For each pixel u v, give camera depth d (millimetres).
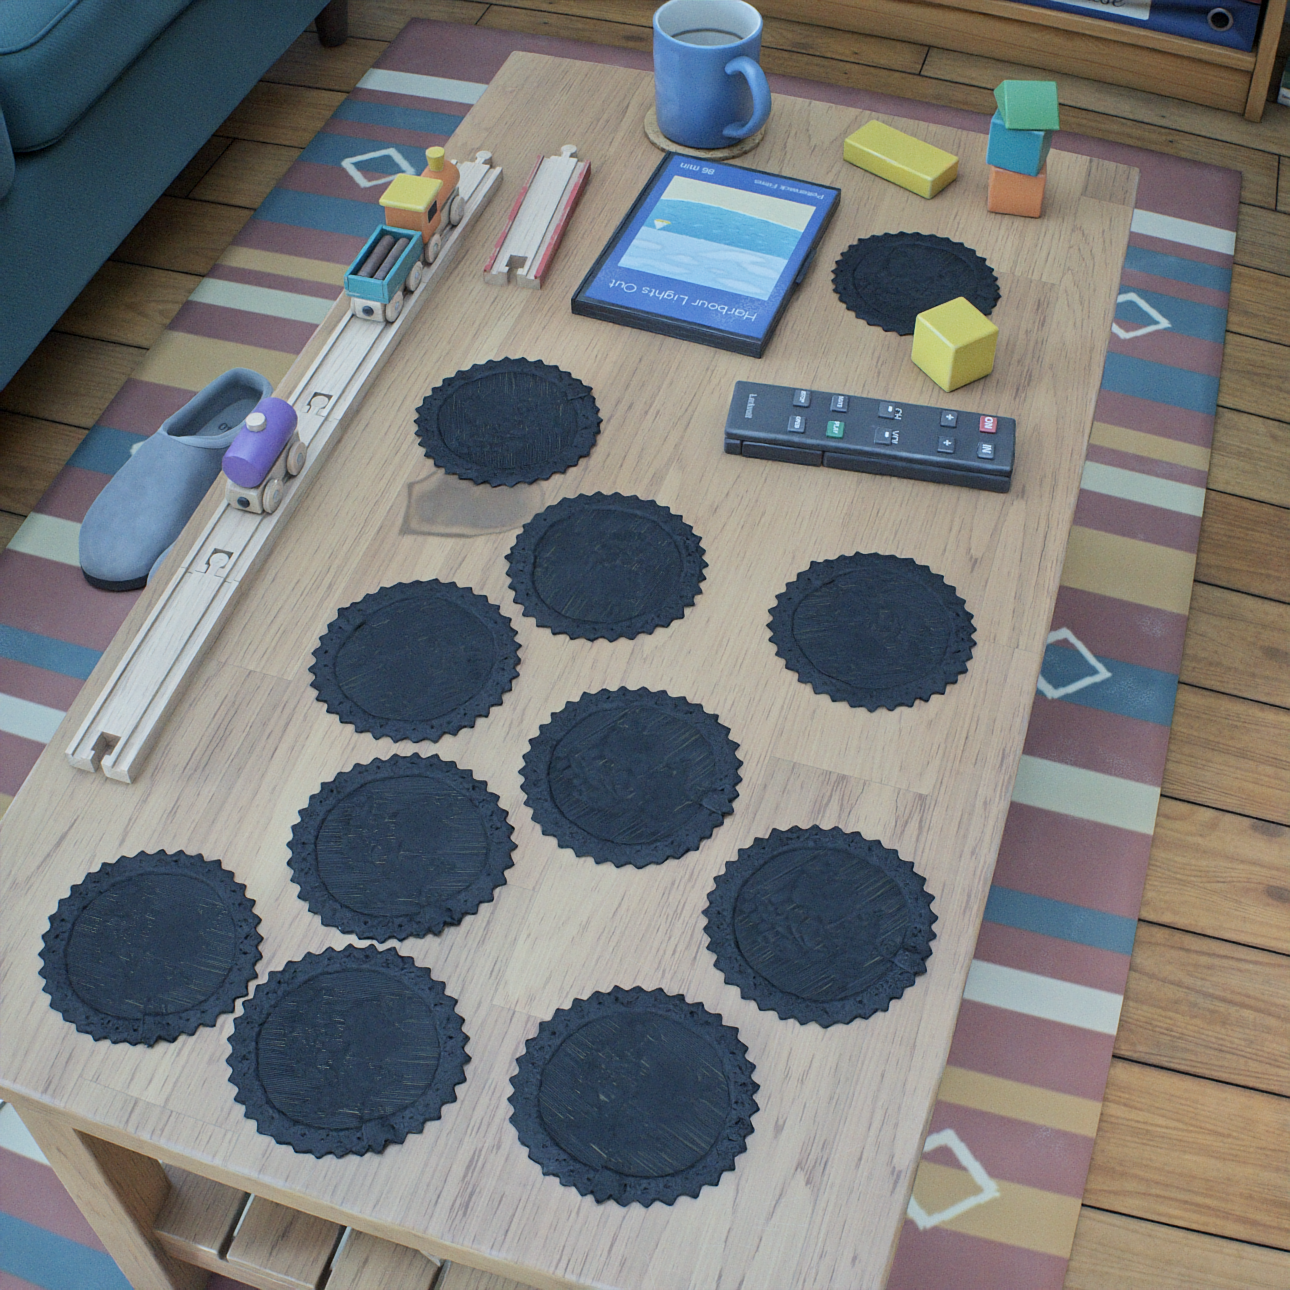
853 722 1005
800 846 950
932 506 1113
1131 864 1451
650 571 1075
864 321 1226
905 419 1132
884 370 1193
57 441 1776
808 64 2222
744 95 1319
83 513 1704
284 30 1999
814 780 980
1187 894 1437
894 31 2256
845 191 1324
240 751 991
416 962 906
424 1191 826
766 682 1023
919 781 979
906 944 911
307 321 1885
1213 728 1546
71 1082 858
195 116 1857
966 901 930
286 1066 866
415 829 957
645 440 1149
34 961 902
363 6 2322
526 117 1386
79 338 1880
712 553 1086
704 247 1255
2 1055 866
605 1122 849
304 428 1139
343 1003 889
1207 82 2160
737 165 1320
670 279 1231
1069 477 1130
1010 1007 1368
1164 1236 1246
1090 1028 1355
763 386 1151
